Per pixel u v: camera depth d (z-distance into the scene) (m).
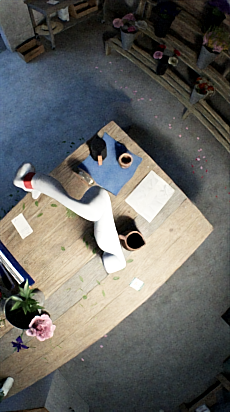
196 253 2.338
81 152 1.471
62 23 2.308
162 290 2.278
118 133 1.498
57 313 1.350
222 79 2.006
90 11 2.325
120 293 1.385
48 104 2.444
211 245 2.355
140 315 2.238
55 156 2.379
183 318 2.251
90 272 1.391
